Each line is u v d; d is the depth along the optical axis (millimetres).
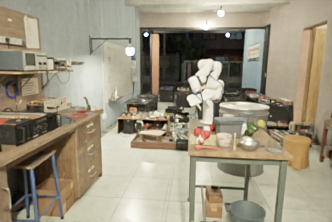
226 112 3141
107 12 5269
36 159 1901
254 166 3134
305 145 3344
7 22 2399
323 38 5405
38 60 2244
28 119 1875
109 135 4950
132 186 2866
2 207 1444
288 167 3467
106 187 2835
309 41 5431
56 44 3316
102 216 2289
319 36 5391
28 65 2102
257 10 7980
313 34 5398
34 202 1809
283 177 1542
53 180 2463
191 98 2083
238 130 1825
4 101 2390
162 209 2413
